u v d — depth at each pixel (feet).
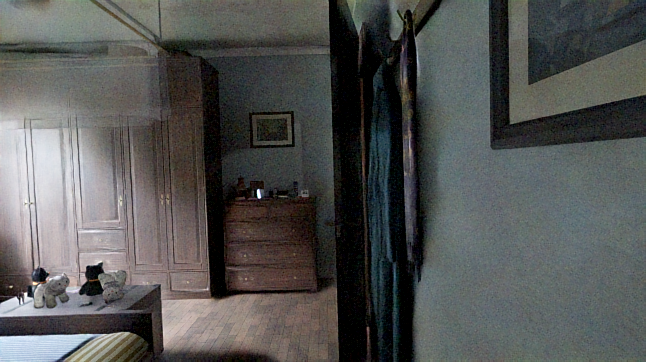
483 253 2.145
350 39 6.449
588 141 1.226
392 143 3.786
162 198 11.595
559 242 1.442
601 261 1.224
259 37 12.143
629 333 1.119
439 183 2.929
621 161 1.130
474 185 2.245
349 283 5.622
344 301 5.137
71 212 11.628
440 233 2.942
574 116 1.246
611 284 1.184
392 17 4.627
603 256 1.215
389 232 3.782
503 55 1.723
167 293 11.724
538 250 1.587
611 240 1.179
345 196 5.363
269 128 13.443
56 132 11.529
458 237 2.543
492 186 2.004
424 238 3.426
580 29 1.247
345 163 5.524
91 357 5.109
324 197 13.573
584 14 1.225
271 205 11.994
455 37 2.488
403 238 3.972
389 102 3.938
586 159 1.280
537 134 1.429
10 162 11.573
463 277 2.472
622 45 1.075
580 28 1.246
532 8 1.523
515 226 1.774
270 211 12.006
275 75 13.393
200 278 11.702
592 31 1.192
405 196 3.195
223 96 13.432
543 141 1.392
